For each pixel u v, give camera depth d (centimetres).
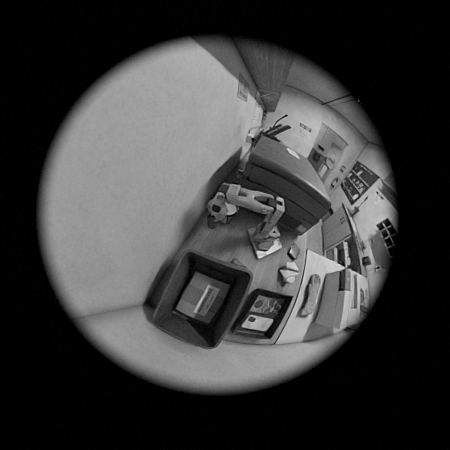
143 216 18.5
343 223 81.2
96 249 7.3
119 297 11.1
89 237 6.0
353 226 54.7
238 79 13.7
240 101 27.6
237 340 18.1
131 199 14.0
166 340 9.8
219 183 59.7
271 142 49.8
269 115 124.6
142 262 21.2
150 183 17.1
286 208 40.5
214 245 45.0
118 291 11.3
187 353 7.4
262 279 36.7
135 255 18.2
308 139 114.9
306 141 121.9
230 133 39.9
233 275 36.6
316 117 61.5
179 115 12.9
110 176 8.0
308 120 79.8
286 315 23.2
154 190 19.1
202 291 30.9
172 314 23.7
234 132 43.4
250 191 28.6
